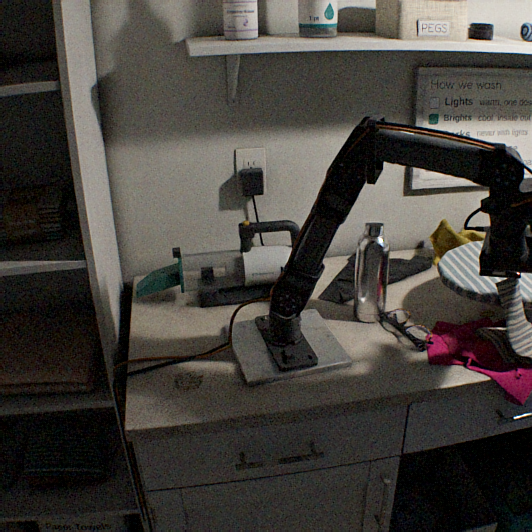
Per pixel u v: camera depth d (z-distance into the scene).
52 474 1.353
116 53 1.233
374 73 1.353
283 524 1.147
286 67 1.313
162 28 1.228
